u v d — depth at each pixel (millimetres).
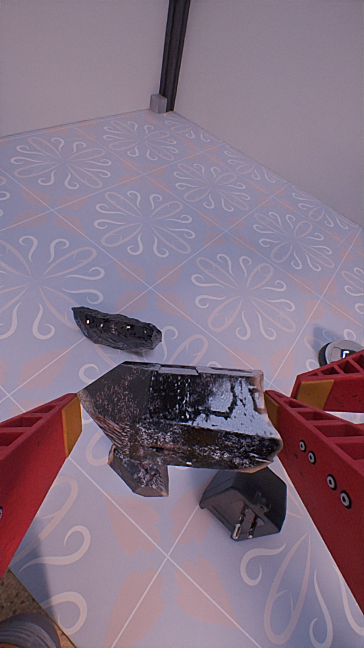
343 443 67
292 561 273
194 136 772
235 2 594
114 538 249
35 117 574
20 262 391
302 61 589
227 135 786
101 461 281
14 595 213
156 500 274
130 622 222
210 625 233
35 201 468
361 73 545
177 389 85
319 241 625
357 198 685
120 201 525
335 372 122
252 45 624
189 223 540
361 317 512
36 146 558
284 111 666
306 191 749
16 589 215
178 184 610
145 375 88
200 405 84
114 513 260
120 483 274
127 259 446
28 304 358
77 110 636
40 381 309
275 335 434
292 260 557
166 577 243
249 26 606
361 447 68
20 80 511
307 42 565
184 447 84
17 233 419
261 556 269
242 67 662
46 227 441
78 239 444
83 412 302
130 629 220
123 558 243
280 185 734
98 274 414
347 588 271
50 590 221
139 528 258
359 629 255
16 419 80
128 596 230
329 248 619
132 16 595
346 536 57
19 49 479
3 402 288
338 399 123
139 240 478
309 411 88
